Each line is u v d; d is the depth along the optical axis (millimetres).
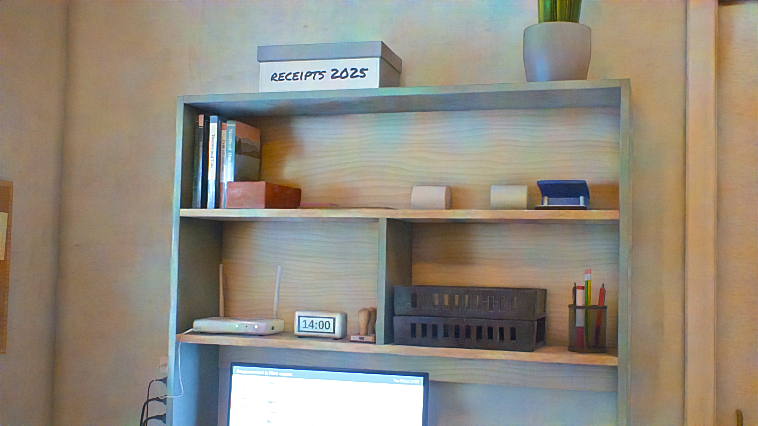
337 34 2274
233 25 2364
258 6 2345
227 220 2275
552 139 2070
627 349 1789
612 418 2022
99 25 2489
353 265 2198
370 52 1999
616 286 2009
